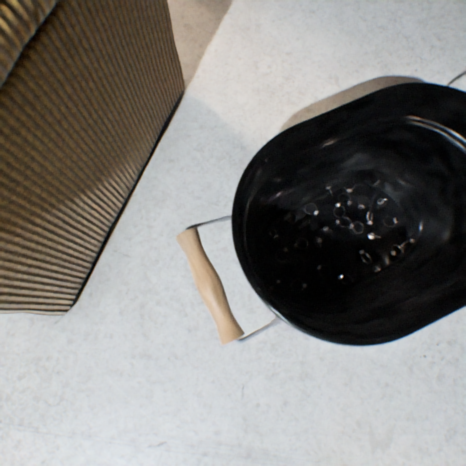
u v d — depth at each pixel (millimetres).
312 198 542
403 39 630
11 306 361
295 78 609
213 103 597
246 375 493
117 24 346
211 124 587
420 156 473
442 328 511
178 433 475
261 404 484
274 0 649
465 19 642
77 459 467
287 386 490
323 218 544
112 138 424
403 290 416
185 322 510
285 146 393
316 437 475
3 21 217
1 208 293
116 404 483
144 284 523
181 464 466
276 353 501
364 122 423
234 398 486
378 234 539
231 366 496
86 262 490
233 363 497
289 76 610
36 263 373
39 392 486
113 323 509
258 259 484
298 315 378
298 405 485
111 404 483
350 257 530
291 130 371
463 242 433
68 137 343
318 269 519
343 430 477
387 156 494
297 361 498
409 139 459
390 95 395
